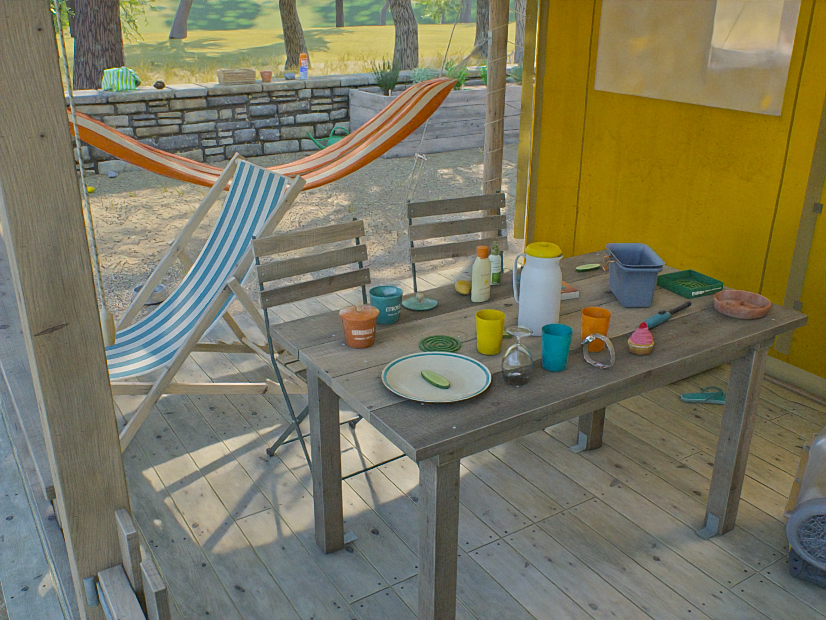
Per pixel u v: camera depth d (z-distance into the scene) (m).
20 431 2.765
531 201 4.684
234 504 2.674
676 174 3.760
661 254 3.937
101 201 6.432
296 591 2.290
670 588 2.309
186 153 7.722
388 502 2.685
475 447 1.796
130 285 4.621
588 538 2.510
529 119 4.538
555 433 3.100
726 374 3.574
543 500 2.696
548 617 2.196
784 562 2.407
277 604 2.241
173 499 2.700
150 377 3.542
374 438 3.066
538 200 4.635
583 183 4.300
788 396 3.377
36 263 1.003
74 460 1.116
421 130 8.125
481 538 2.511
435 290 2.452
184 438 3.064
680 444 3.027
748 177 3.437
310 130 8.332
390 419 1.721
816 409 3.275
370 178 7.200
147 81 14.247
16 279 1.024
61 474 1.112
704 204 3.659
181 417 3.214
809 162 3.187
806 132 3.174
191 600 2.256
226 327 4.061
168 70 15.580
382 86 8.222
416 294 2.325
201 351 3.469
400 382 1.865
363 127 4.249
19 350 1.647
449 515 1.798
